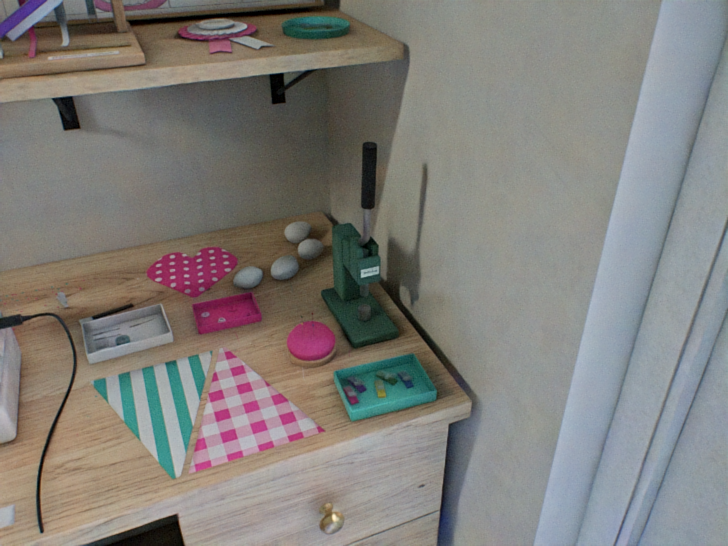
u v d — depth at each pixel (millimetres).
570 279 589
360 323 901
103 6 841
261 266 1056
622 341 621
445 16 695
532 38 567
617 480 701
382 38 798
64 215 1045
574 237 571
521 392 715
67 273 1039
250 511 776
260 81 1060
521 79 594
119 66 680
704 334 554
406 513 911
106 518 650
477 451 855
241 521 779
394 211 945
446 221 796
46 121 963
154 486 683
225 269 1046
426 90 772
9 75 645
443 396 797
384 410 767
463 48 675
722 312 547
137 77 679
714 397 584
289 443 733
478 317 771
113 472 699
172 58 716
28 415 771
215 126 1068
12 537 632
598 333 598
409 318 980
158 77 687
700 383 596
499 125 643
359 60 766
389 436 760
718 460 596
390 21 823
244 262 1067
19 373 815
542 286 633
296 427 753
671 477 659
